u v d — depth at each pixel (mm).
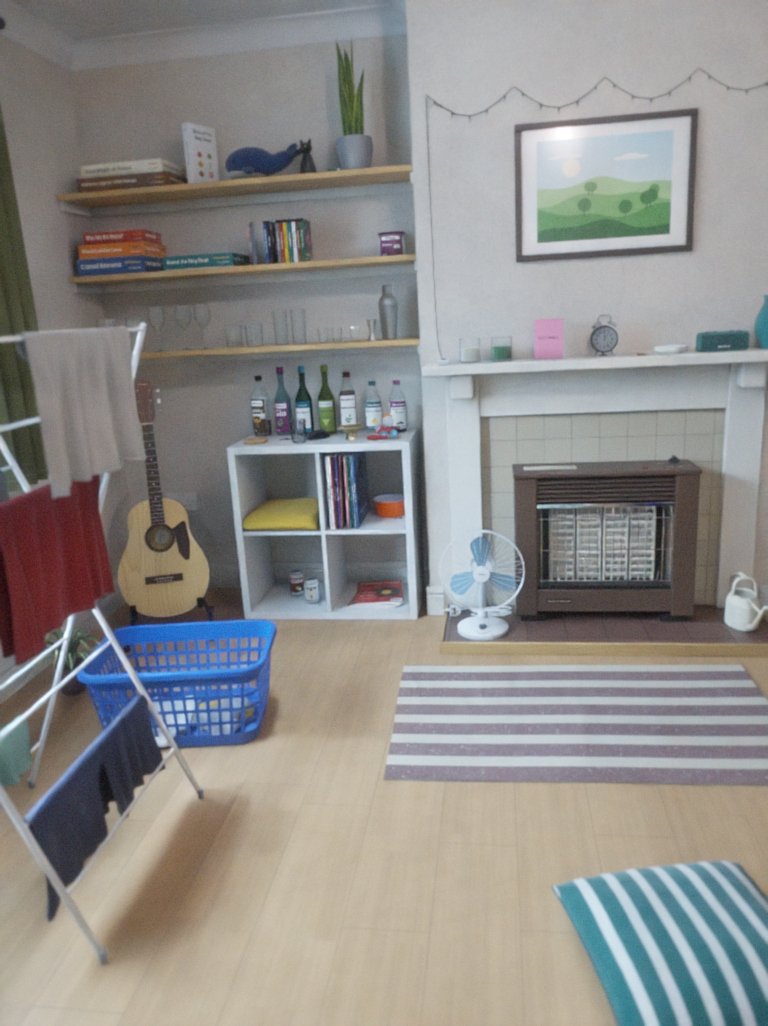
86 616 3399
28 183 3055
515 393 3073
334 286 3446
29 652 1592
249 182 3114
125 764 1956
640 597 3040
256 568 3549
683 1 2690
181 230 3476
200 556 3316
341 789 2187
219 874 1880
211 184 3136
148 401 3269
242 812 2111
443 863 1874
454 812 2060
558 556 3145
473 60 2827
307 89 3253
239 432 3681
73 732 2578
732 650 2834
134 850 1983
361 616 3386
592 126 2816
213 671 2325
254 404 3474
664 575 3055
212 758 2379
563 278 2976
